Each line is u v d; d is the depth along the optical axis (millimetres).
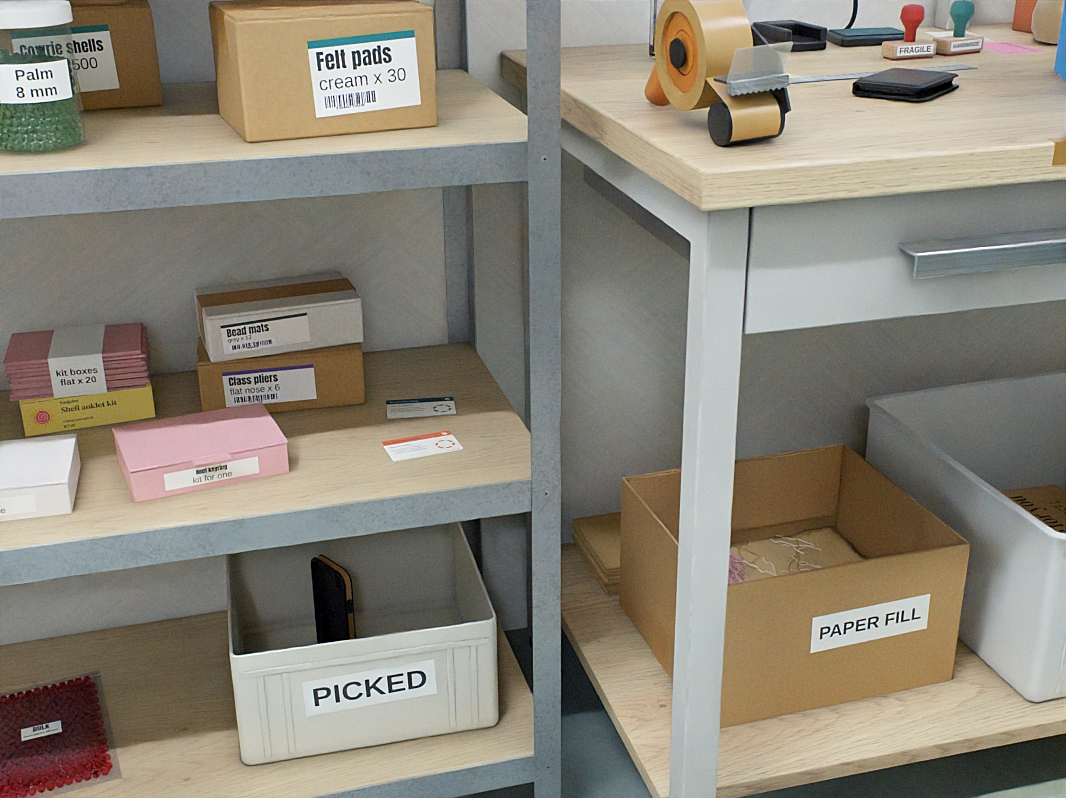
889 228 1199
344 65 1300
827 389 2058
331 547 1832
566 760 1778
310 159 1254
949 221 1213
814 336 2014
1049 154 1179
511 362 1891
